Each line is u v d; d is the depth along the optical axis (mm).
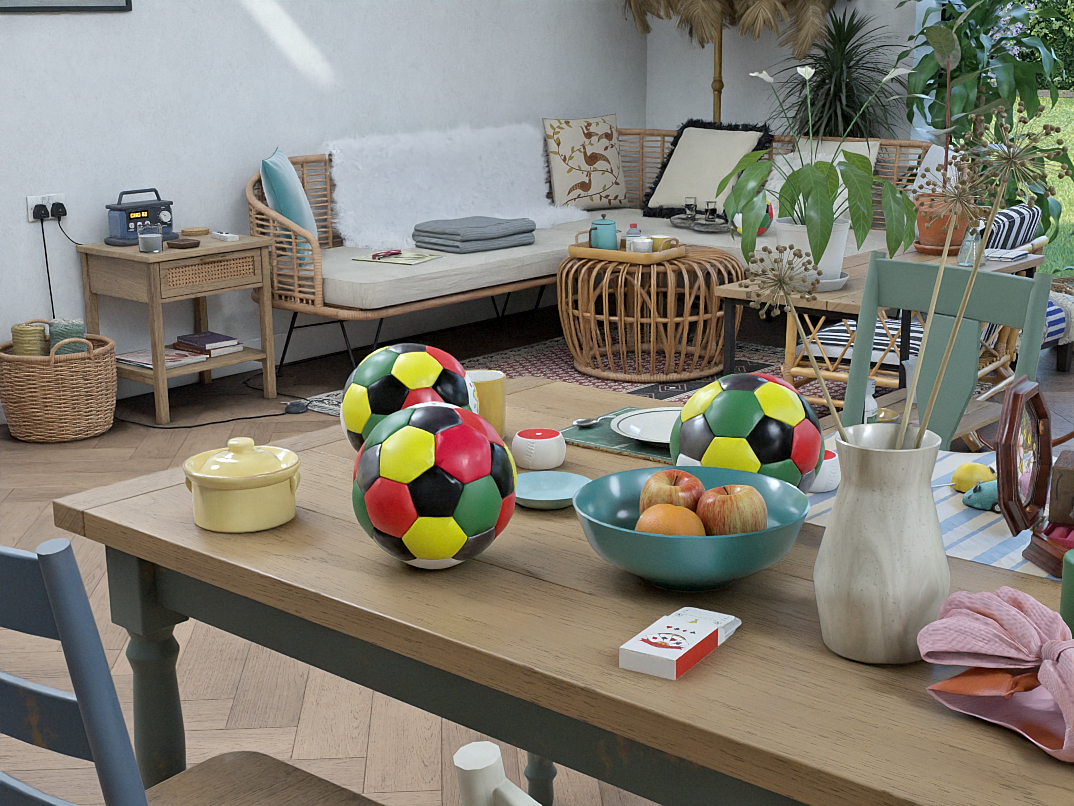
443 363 1981
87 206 5439
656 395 5580
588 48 7323
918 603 1398
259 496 1809
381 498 1614
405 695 1661
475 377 2225
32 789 1423
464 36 6697
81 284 5469
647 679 1402
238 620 1842
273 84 5967
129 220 5359
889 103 6487
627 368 5753
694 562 1536
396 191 6358
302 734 2980
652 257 5641
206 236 5587
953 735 1287
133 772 1322
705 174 6753
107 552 1962
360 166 6221
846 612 1415
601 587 1630
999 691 1291
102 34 5380
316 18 6075
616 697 1367
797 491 1666
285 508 1839
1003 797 1184
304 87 6083
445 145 6540
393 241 6035
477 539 1641
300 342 6248
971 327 2603
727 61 7356
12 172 5205
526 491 1946
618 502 1728
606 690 1381
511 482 1663
